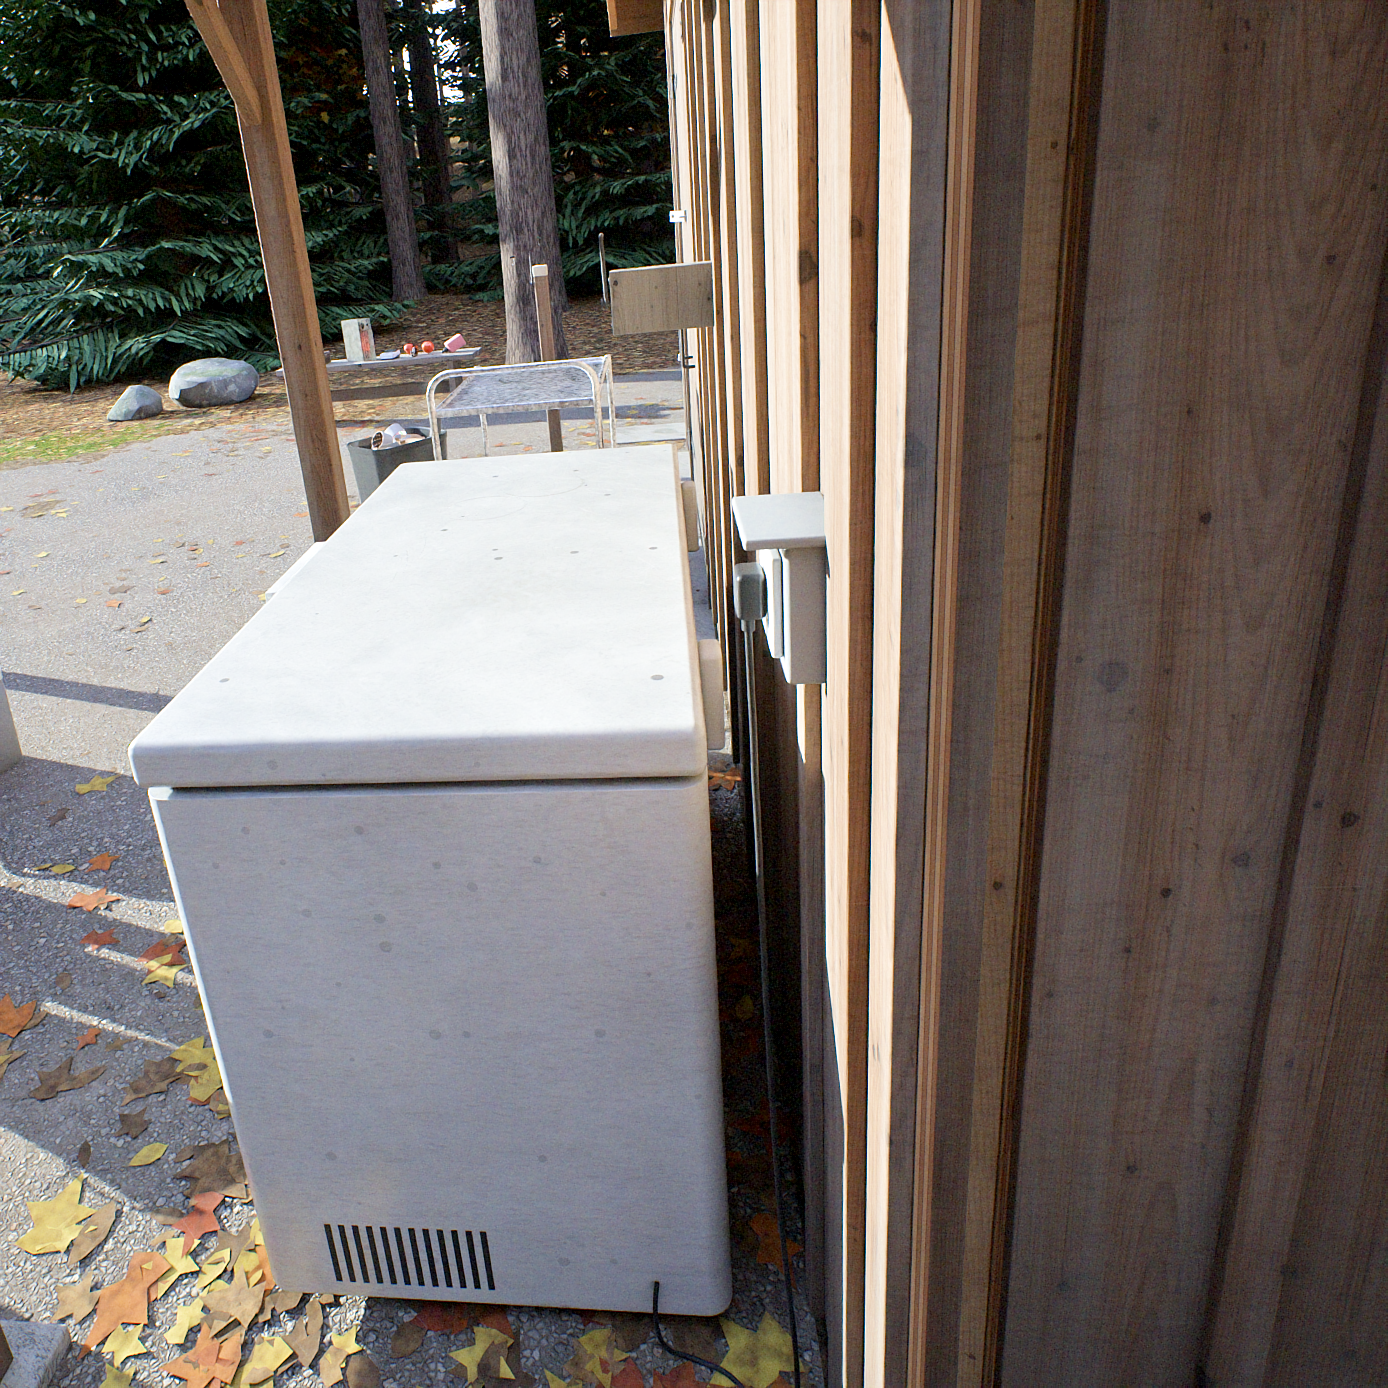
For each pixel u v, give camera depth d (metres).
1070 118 0.589
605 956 1.047
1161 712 0.665
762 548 0.734
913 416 0.537
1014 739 0.718
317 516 2.688
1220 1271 0.803
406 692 1.086
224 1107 1.624
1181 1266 0.820
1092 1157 0.795
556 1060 1.102
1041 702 0.693
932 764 0.603
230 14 2.300
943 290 0.515
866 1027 0.761
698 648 1.181
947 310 0.517
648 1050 1.082
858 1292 0.853
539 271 4.950
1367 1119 0.751
